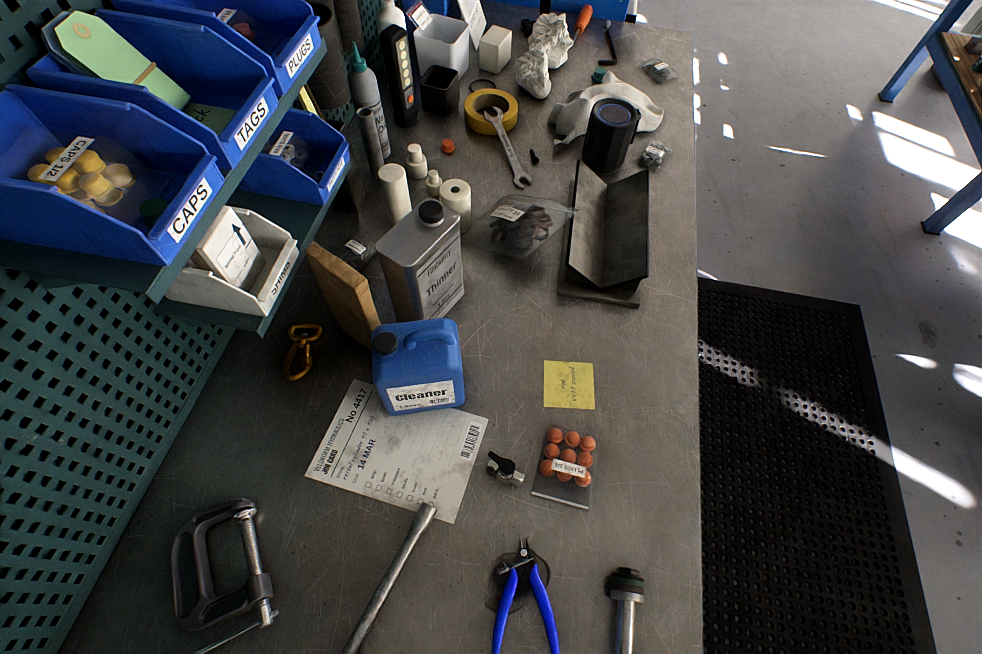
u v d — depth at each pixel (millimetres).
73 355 503
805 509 1547
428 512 627
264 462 669
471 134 1034
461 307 813
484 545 632
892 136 2552
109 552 597
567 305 828
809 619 1391
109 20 460
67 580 546
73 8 441
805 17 3122
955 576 1480
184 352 666
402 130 1028
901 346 1891
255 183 684
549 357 775
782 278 2028
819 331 1894
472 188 954
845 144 2497
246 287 604
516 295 832
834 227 2194
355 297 607
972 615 1429
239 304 583
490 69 1141
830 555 1481
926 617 1418
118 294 544
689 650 586
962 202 2043
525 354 776
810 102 2662
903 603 1432
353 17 831
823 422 1701
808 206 2253
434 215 646
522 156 1008
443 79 1071
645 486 682
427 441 696
